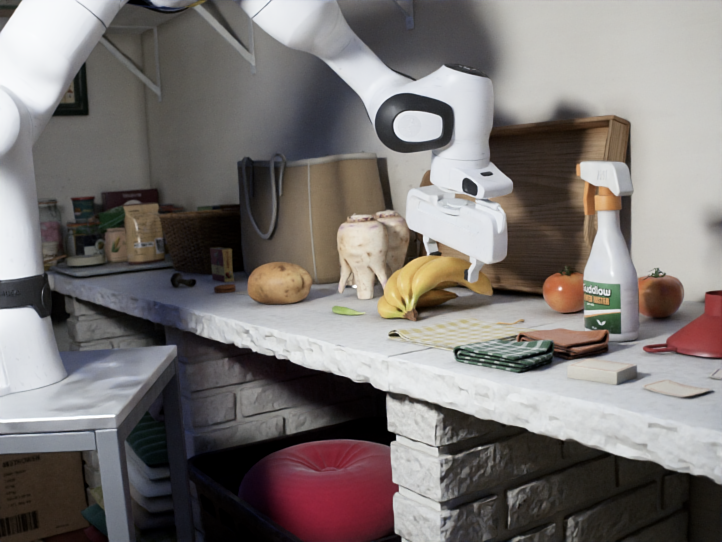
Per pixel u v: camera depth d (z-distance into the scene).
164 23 2.961
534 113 1.571
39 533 2.448
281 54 2.309
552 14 1.505
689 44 1.280
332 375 1.905
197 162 2.840
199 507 1.733
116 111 3.133
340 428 1.856
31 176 1.062
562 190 1.489
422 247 1.722
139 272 2.331
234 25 2.520
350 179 1.866
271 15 1.160
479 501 1.101
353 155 1.859
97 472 2.402
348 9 2.026
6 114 0.977
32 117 1.105
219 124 2.672
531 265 1.523
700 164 1.291
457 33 1.719
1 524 2.379
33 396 1.027
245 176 1.963
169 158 3.040
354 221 1.549
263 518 1.349
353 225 1.538
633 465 1.272
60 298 3.057
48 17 1.042
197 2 1.150
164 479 2.077
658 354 0.977
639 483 1.297
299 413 1.854
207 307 1.582
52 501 2.467
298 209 1.842
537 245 1.518
